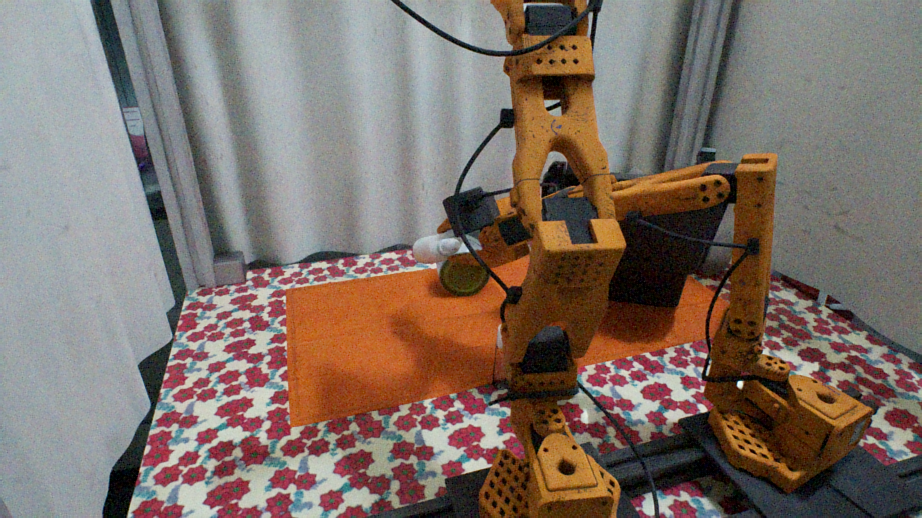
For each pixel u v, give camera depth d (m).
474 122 0.870
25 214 0.399
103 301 0.494
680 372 0.627
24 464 0.330
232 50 0.707
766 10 0.799
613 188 0.497
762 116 0.820
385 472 0.498
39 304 0.409
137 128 1.350
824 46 0.717
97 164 0.546
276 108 0.754
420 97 0.804
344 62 0.748
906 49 0.636
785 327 0.709
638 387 0.604
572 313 0.362
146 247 0.681
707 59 0.879
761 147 0.829
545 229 0.318
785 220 0.814
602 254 0.314
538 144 0.344
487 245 0.557
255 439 0.532
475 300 0.759
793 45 0.755
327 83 0.763
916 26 0.623
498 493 0.423
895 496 0.437
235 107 0.748
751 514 0.428
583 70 0.349
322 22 0.726
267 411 0.566
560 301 0.352
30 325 0.388
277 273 0.824
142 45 0.637
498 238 0.546
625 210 0.461
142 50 0.640
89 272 0.476
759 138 0.830
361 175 0.822
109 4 1.316
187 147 0.716
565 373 0.413
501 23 0.801
